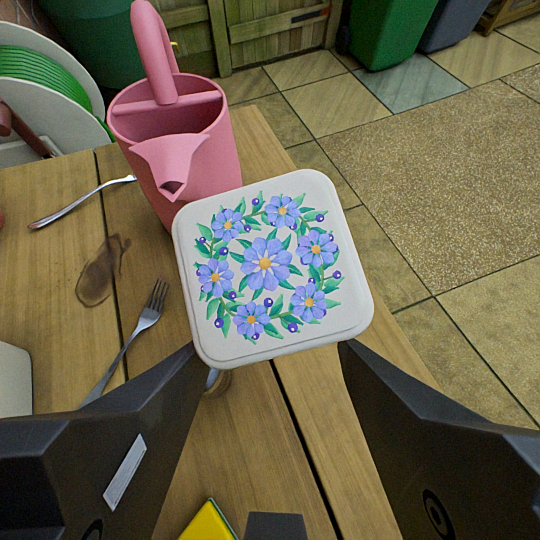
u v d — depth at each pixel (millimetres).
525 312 1183
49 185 392
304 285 91
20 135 520
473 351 1115
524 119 1750
